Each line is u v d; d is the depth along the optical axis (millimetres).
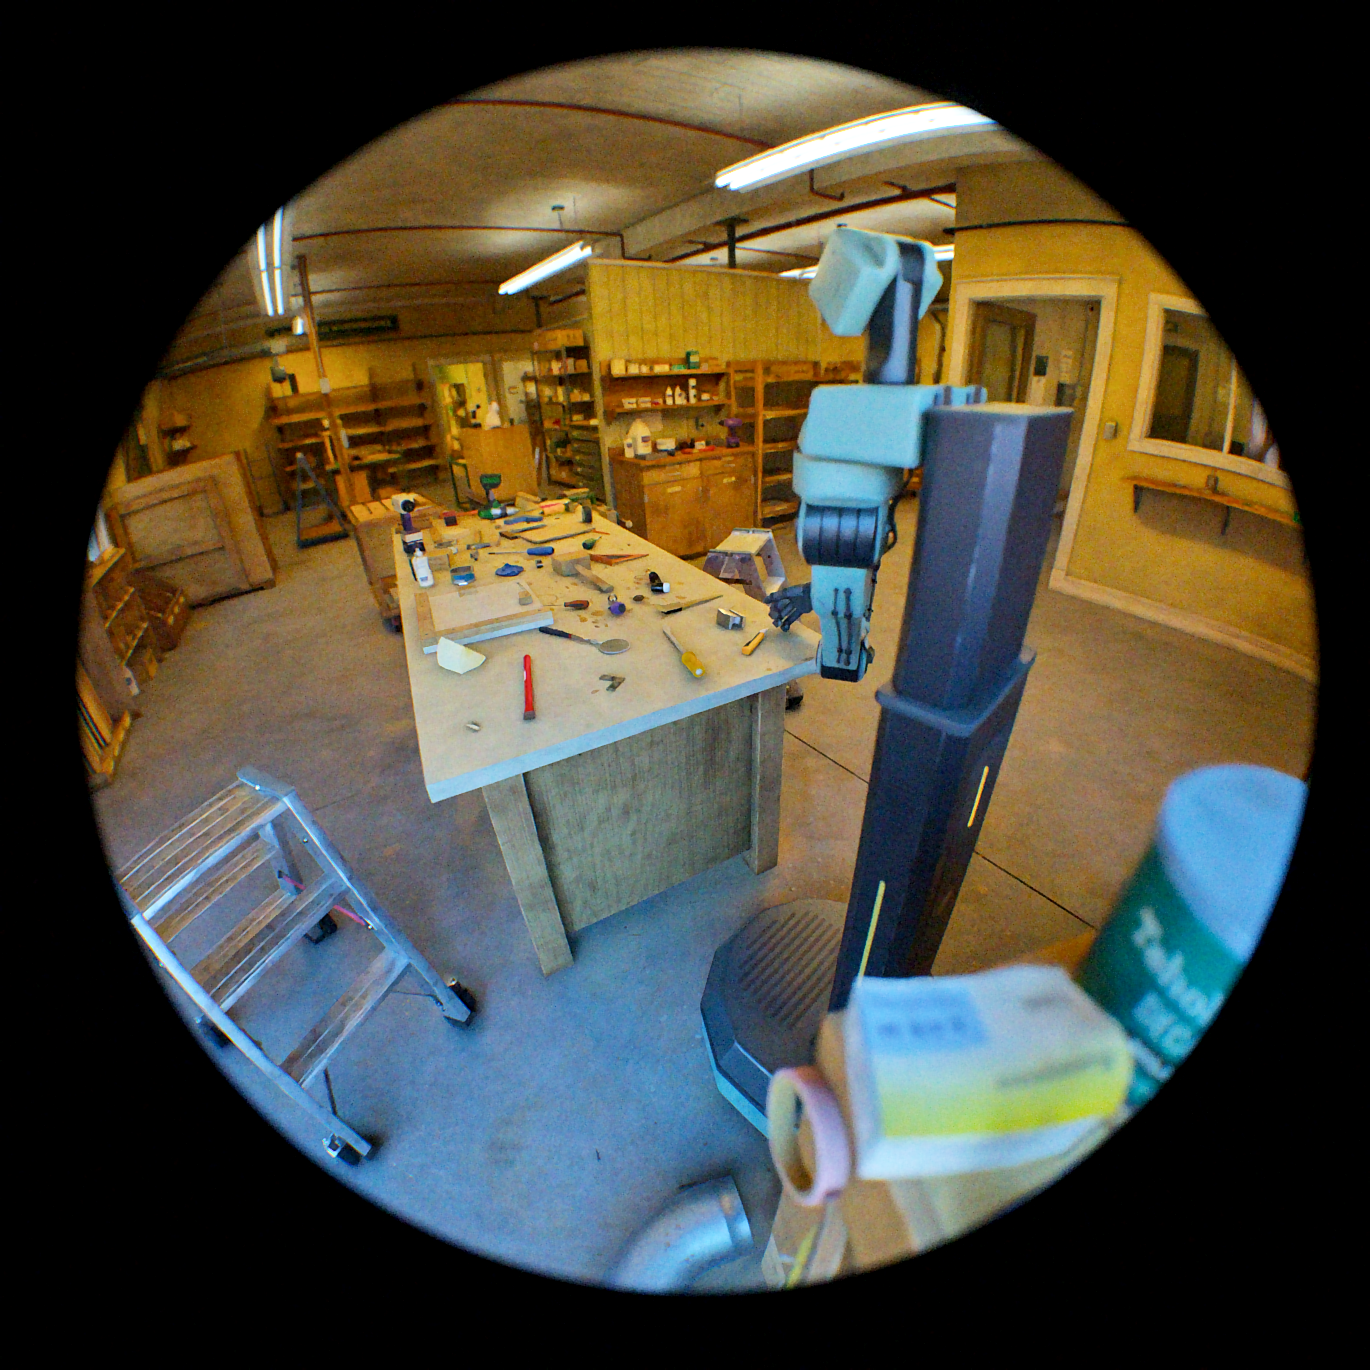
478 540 2380
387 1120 1136
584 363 7325
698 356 4496
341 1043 1050
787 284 4872
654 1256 805
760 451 4852
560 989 1468
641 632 1493
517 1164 1073
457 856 1913
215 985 901
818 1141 309
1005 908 1622
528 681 1241
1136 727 2399
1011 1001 274
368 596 4427
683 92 2648
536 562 2042
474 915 1690
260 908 1354
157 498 3965
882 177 3416
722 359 4795
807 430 623
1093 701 2614
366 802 2174
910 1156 237
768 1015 1142
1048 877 1710
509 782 1175
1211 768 288
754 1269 873
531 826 1253
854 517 685
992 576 532
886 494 661
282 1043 1278
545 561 2114
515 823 1227
